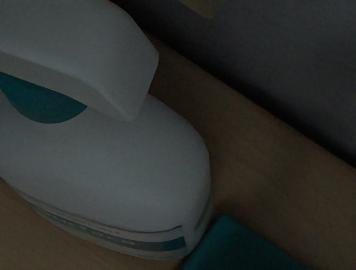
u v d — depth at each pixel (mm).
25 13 264
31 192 415
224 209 522
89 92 275
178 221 413
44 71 270
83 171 370
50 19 264
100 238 481
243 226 501
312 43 436
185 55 585
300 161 521
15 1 265
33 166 381
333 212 515
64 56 263
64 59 263
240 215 521
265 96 555
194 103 532
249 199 521
